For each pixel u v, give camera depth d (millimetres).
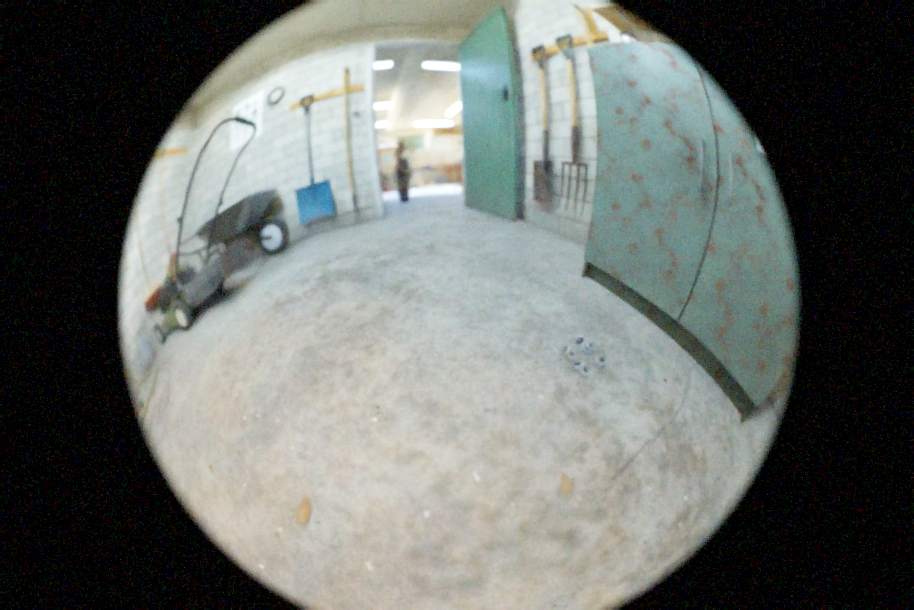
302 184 1391
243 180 1031
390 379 399
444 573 111
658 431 231
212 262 546
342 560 100
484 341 482
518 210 1533
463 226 1362
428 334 508
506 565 118
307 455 243
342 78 907
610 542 102
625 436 250
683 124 144
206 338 466
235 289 861
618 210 479
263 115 747
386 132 5363
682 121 141
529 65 711
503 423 316
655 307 468
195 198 706
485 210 1744
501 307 588
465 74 1160
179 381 238
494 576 103
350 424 310
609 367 384
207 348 419
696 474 111
